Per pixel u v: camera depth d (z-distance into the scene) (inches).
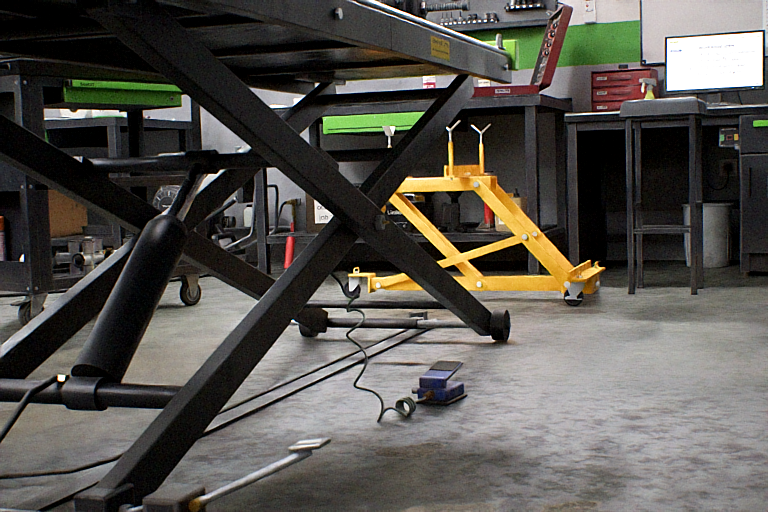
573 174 203.65
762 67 214.38
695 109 168.02
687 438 81.93
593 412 91.55
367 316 157.53
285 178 261.32
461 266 173.66
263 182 227.20
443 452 80.12
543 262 166.83
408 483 72.44
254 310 79.54
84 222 260.01
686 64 219.51
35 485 74.88
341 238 92.27
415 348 127.64
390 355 123.32
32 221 153.95
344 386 106.19
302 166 80.59
